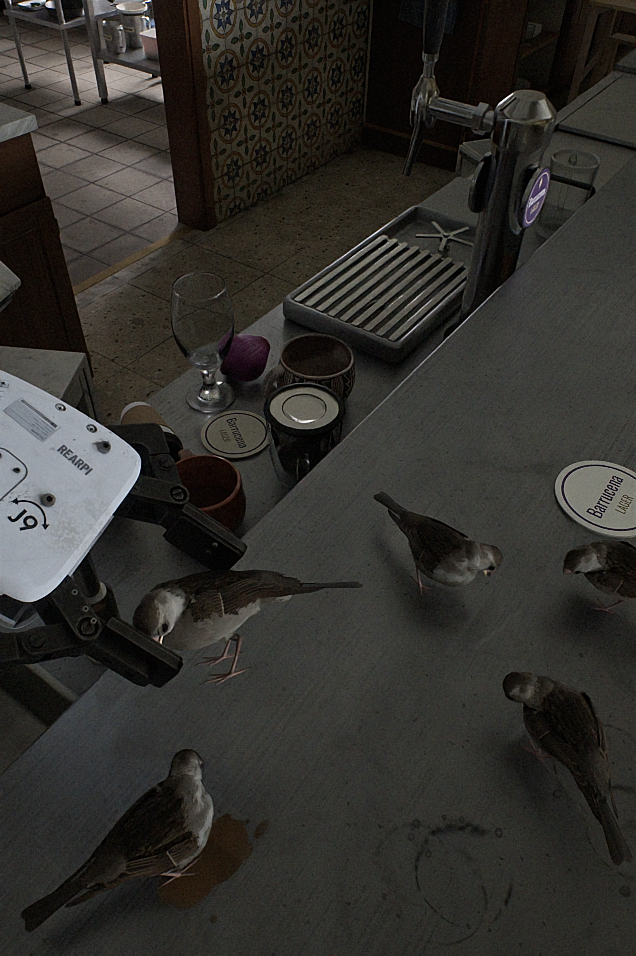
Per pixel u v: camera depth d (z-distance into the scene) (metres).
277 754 0.491
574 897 0.435
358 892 0.434
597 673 0.540
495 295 0.904
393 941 0.416
